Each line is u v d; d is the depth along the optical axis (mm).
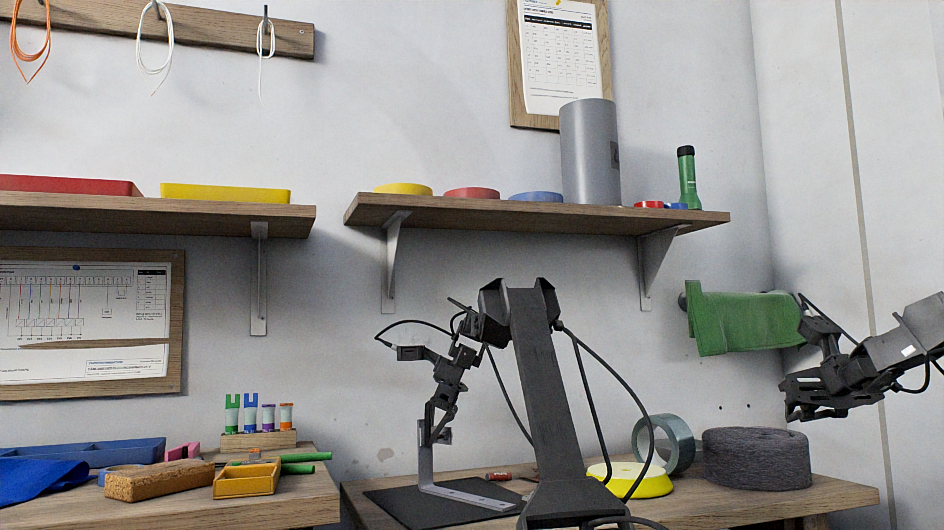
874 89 1328
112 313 1066
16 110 1067
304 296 1188
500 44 1402
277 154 1205
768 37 1611
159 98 1147
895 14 1286
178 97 1158
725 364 1497
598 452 1355
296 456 924
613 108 1298
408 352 1051
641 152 1494
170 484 742
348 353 1203
